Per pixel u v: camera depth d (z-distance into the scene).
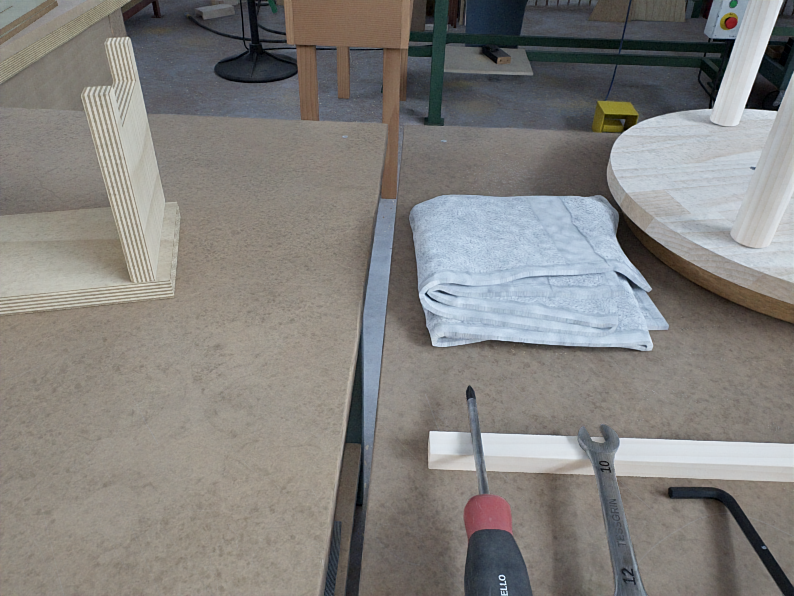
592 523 0.368
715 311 0.527
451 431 0.420
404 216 0.638
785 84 2.709
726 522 0.370
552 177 0.713
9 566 0.340
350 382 0.457
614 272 0.514
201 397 0.439
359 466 1.102
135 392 0.441
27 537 0.353
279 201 0.657
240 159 0.732
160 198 0.585
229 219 0.626
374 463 0.398
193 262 0.567
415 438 0.415
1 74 1.039
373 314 1.666
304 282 0.547
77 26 1.260
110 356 0.469
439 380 0.457
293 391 0.445
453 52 2.755
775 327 0.513
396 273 0.560
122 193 0.463
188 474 0.389
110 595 0.329
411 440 0.413
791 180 0.474
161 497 0.375
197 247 0.586
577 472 0.393
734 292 0.528
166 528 0.359
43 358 0.466
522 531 0.363
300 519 0.366
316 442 0.410
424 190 0.682
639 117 2.781
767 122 0.723
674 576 0.344
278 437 0.413
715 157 0.646
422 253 0.523
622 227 0.631
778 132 0.463
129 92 0.507
